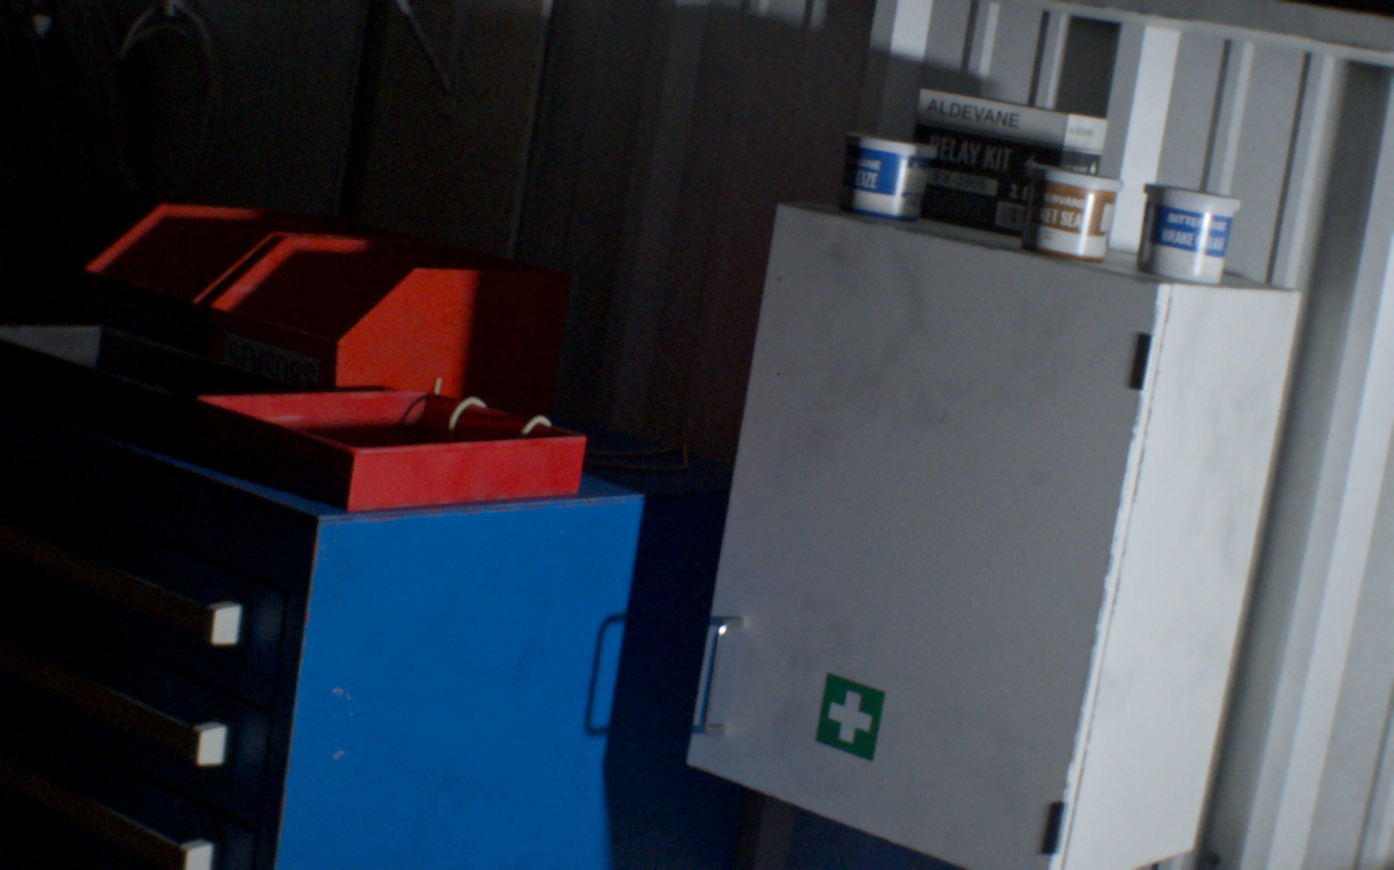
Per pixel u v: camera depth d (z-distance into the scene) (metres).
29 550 2.470
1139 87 2.574
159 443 2.472
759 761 2.520
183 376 2.720
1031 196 2.365
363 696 2.359
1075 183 2.331
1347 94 2.459
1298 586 2.475
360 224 3.145
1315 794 2.493
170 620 2.338
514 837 2.577
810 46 2.853
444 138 3.149
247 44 3.371
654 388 3.006
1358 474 2.440
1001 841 2.349
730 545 2.537
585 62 3.063
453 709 2.462
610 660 2.637
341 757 2.353
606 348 3.014
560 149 3.090
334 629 2.311
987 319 2.348
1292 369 2.503
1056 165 2.503
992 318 2.345
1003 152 2.535
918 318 2.395
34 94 3.565
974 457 2.360
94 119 3.576
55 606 2.510
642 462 2.810
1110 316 2.269
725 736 2.546
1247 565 2.500
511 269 2.990
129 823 2.382
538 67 3.061
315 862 2.355
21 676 2.482
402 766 2.422
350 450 2.299
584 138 3.060
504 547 2.470
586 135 3.058
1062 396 2.301
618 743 2.678
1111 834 2.395
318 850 2.355
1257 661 2.532
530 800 2.584
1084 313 2.285
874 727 2.434
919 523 2.399
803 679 2.485
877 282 2.423
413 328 2.749
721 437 2.946
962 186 2.563
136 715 2.372
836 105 2.837
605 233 3.048
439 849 2.490
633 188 2.984
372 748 2.384
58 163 3.629
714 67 2.942
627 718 2.681
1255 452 2.459
